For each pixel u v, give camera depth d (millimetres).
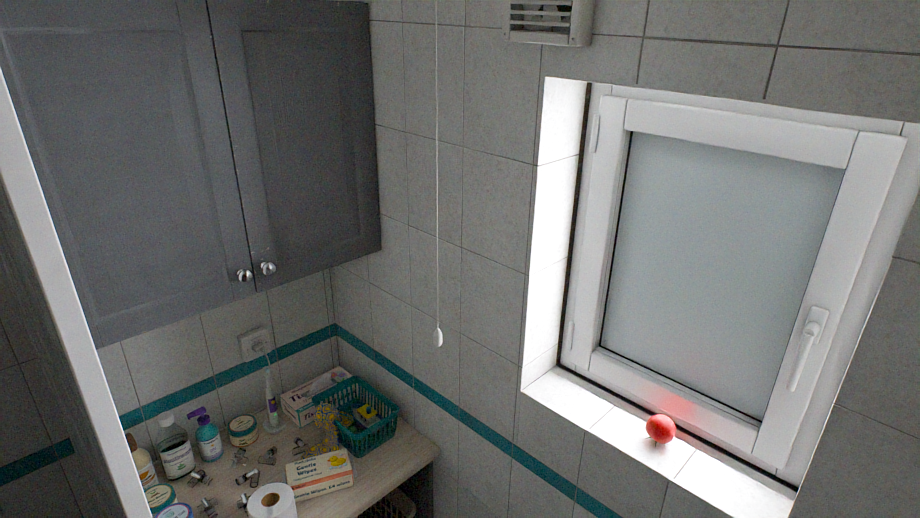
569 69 969
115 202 1023
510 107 1087
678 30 821
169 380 1535
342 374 1880
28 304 927
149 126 1025
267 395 1652
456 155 1238
